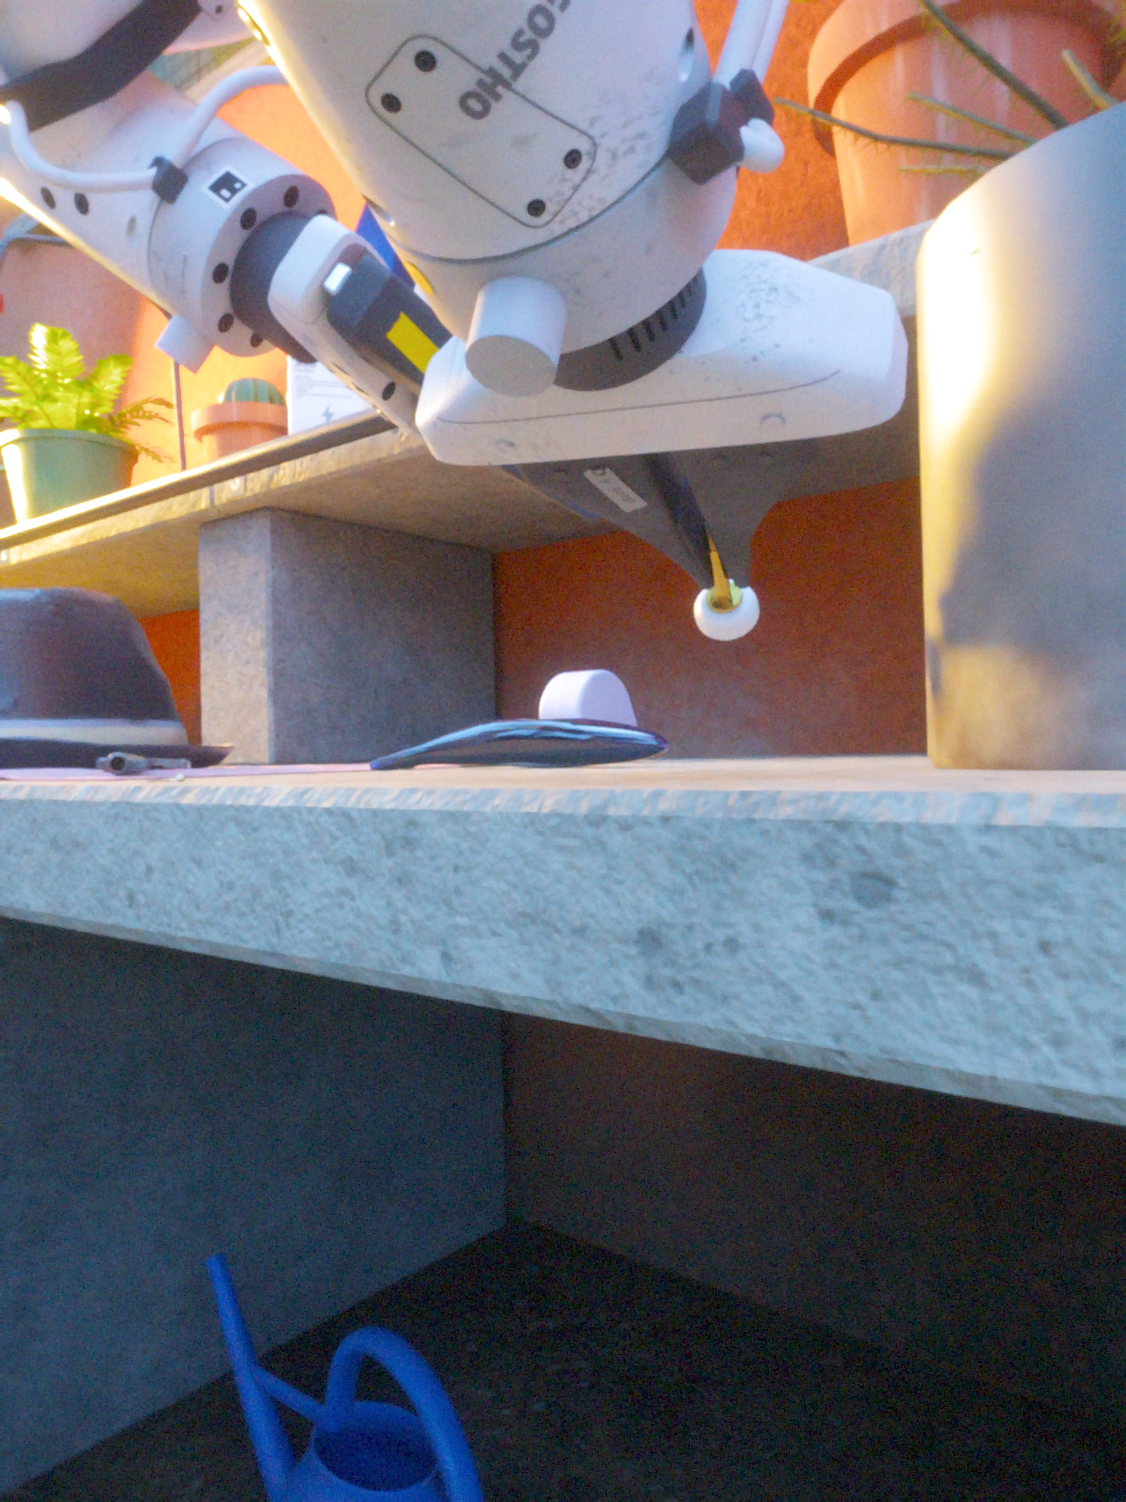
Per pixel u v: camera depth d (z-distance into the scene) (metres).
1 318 2.136
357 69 0.172
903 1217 0.962
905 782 0.220
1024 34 0.627
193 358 0.420
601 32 0.174
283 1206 1.002
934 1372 0.933
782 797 0.193
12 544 1.238
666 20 0.184
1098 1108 0.159
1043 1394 0.887
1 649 0.642
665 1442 0.846
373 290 0.340
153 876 0.325
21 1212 0.815
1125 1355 0.847
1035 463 0.286
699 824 0.201
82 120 0.387
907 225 0.662
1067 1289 0.874
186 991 0.929
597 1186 1.184
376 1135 1.092
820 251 1.010
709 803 0.201
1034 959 0.163
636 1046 1.150
